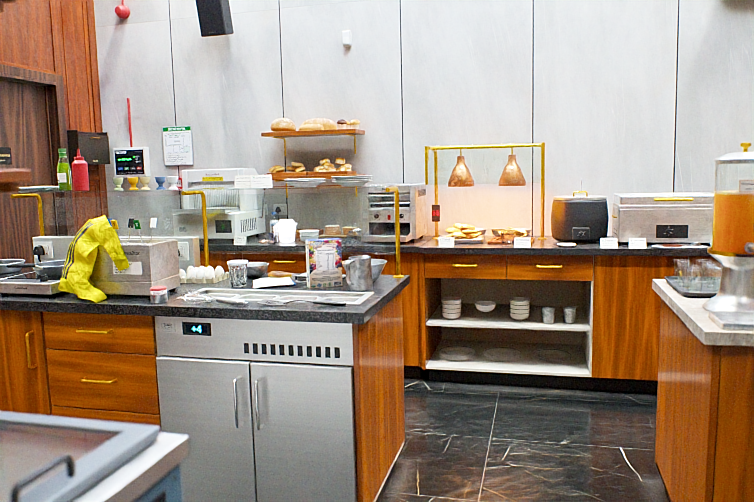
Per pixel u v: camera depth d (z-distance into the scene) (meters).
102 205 5.310
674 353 2.389
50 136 4.826
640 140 4.303
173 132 5.135
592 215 3.932
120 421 2.531
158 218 5.277
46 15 4.683
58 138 4.812
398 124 4.691
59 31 4.802
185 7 4.981
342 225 4.895
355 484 2.303
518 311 4.097
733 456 1.889
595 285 3.807
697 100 4.185
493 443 3.229
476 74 4.510
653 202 3.795
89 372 2.538
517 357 4.196
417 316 4.152
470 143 4.582
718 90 4.147
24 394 2.633
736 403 1.869
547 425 3.436
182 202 5.204
